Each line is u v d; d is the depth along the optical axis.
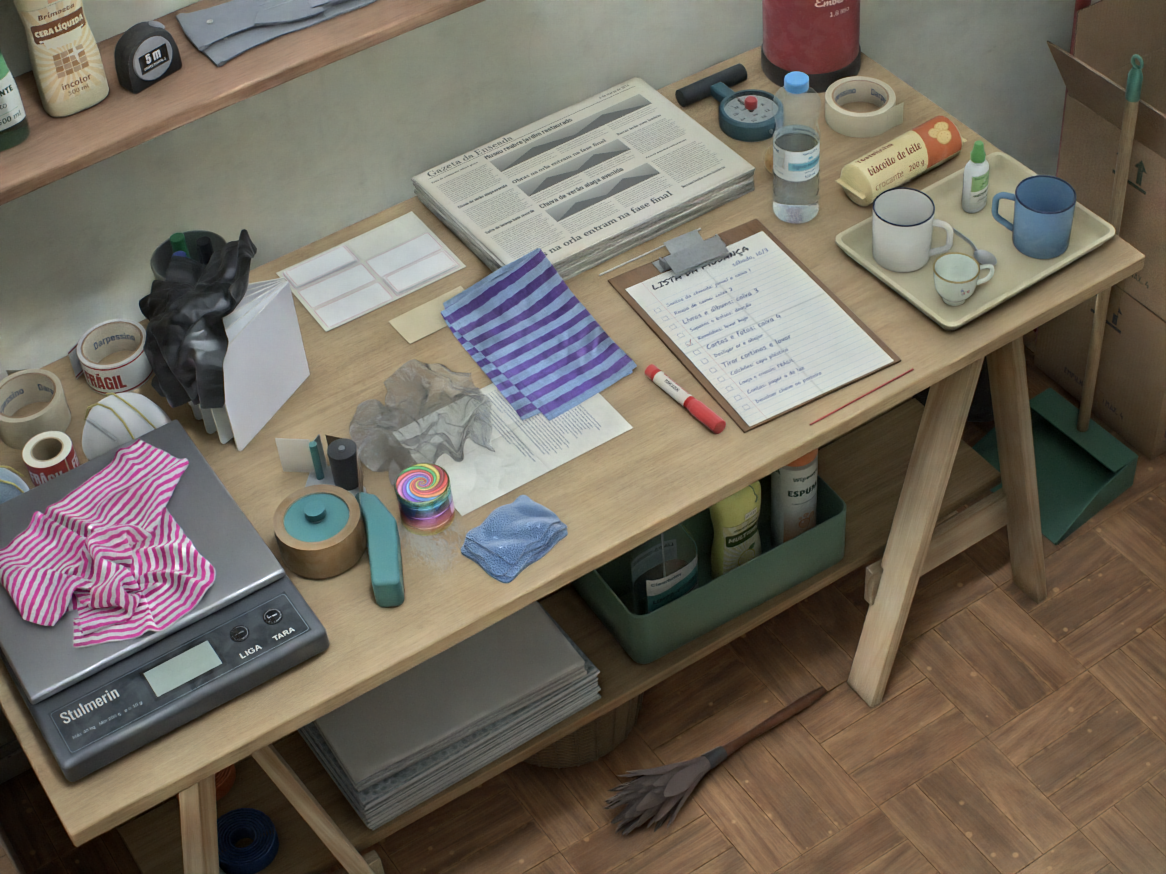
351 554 2.110
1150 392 3.086
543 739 2.532
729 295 2.405
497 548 2.100
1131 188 2.895
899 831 2.697
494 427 2.270
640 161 2.556
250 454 2.265
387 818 2.446
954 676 2.886
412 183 2.633
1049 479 3.157
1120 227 2.962
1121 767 2.745
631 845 2.710
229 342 2.209
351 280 2.480
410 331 2.402
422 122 2.578
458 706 2.464
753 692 2.890
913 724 2.828
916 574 2.688
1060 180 2.408
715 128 2.667
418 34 2.483
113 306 2.459
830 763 2.789
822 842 2.693
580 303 2.407
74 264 2.383
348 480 2.196
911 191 2.412
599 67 2.703
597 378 2.314
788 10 2.627
